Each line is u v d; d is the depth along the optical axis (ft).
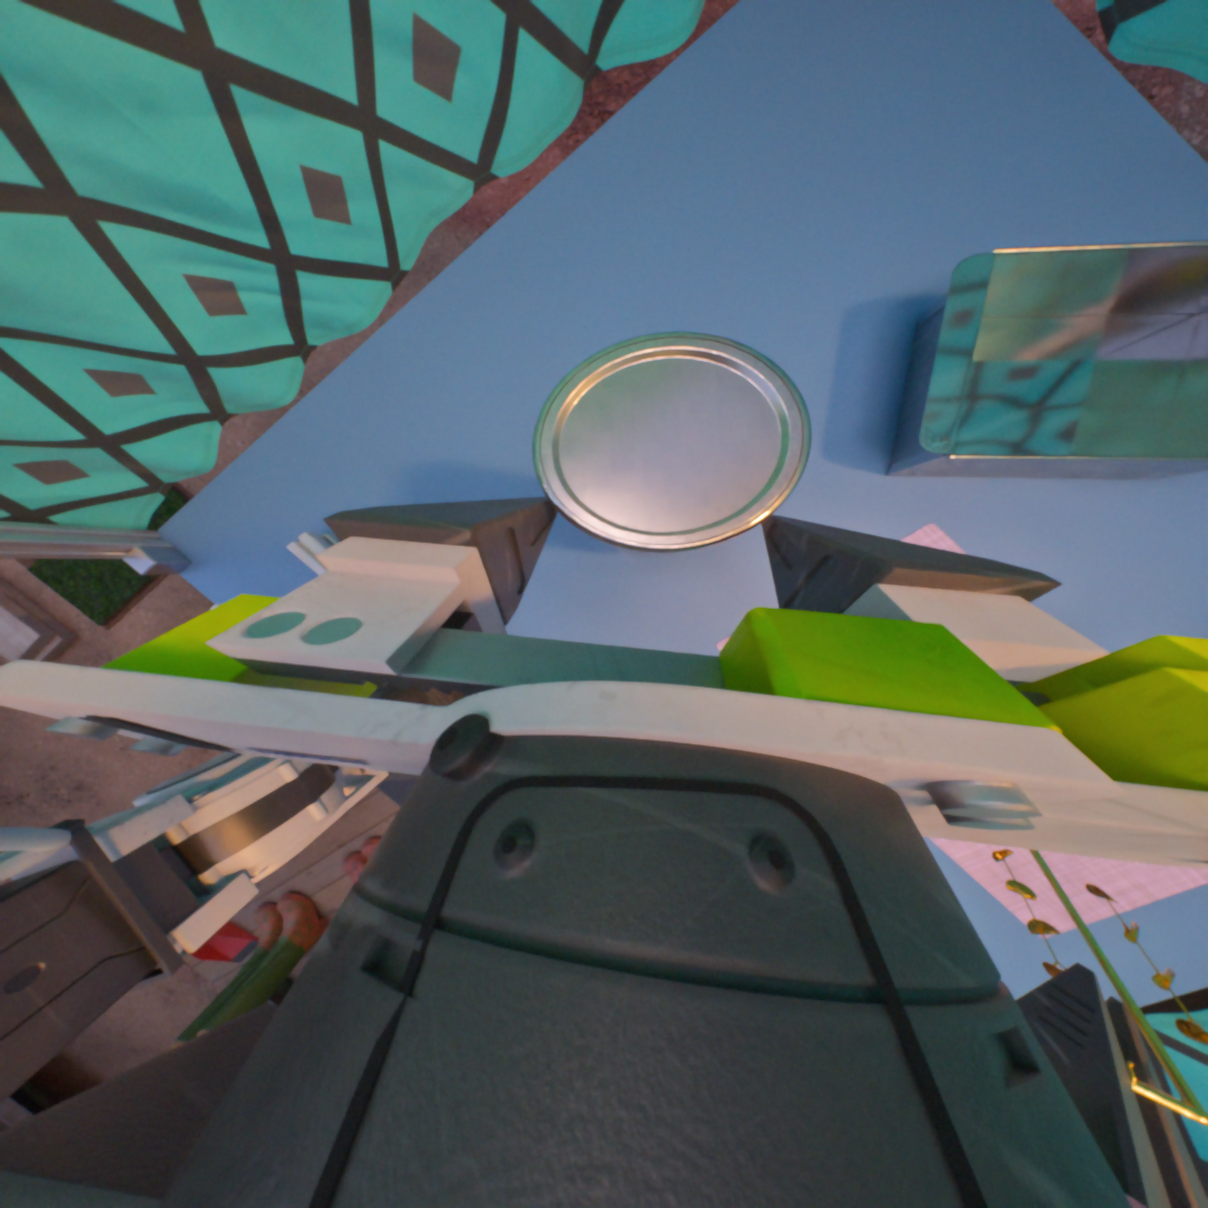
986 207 0.785
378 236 0.819
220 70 0.529
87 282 0.619
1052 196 0.771
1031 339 0.814
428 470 1.004
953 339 0.677
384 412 0.989
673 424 0.269
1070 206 0.771
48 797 4.734
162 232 0.645
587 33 0.742
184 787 0.512
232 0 0.499
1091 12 2.505
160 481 1.055
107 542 0.983
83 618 4.196
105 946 0.367
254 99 0.568
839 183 0.803
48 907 0.351
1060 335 0.807
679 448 0.272
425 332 0.943
